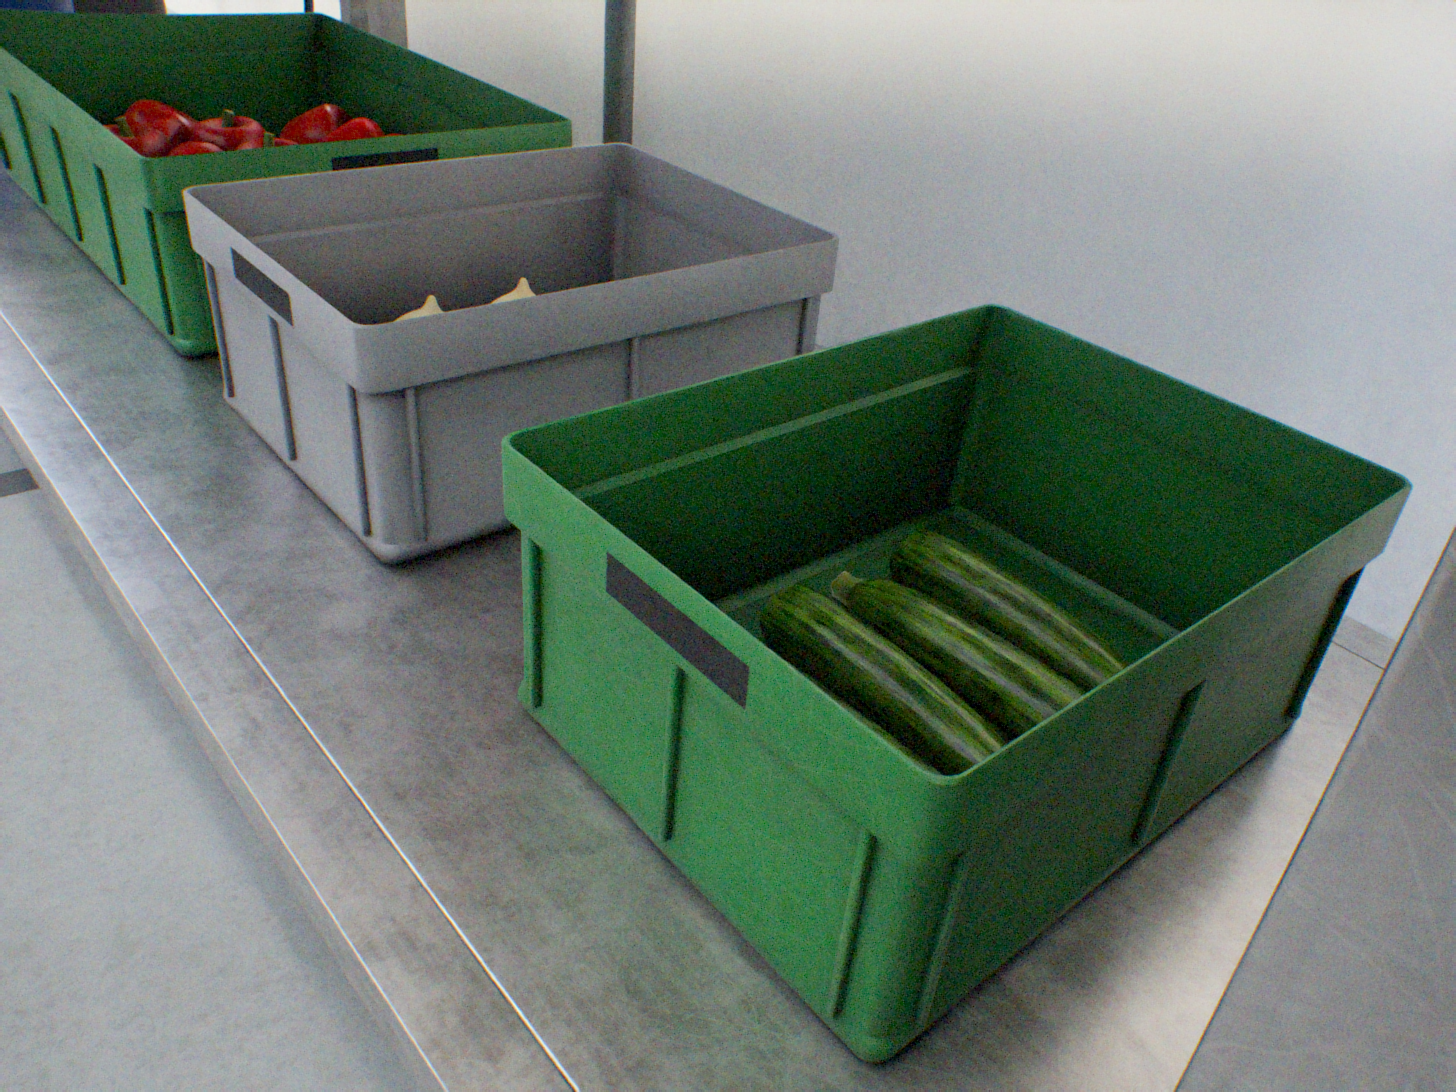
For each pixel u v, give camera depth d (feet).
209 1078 2.135
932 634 2.214
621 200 3.527
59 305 3.416
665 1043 1.579
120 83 4.426
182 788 2.725
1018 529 2.718
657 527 2.152
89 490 2.593
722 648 1.502
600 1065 1.542
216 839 2.607
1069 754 1.460
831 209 4.038
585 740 1.958
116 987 2.272
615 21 4.415
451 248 3.233
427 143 3.352
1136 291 3.246
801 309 2.949
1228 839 2.020
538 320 2.389
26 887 2.449
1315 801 2.125
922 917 1.434
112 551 2.407
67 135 3.382
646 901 1.777
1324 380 2.921
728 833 1.677
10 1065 2.129
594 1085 1.517
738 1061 1.567
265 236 2.888
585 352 2.536
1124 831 1.866
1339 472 2.122
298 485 2.699
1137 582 2.509
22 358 3.104
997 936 1.672
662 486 2.108
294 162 3.123
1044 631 2.257
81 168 3.459
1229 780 2.151
